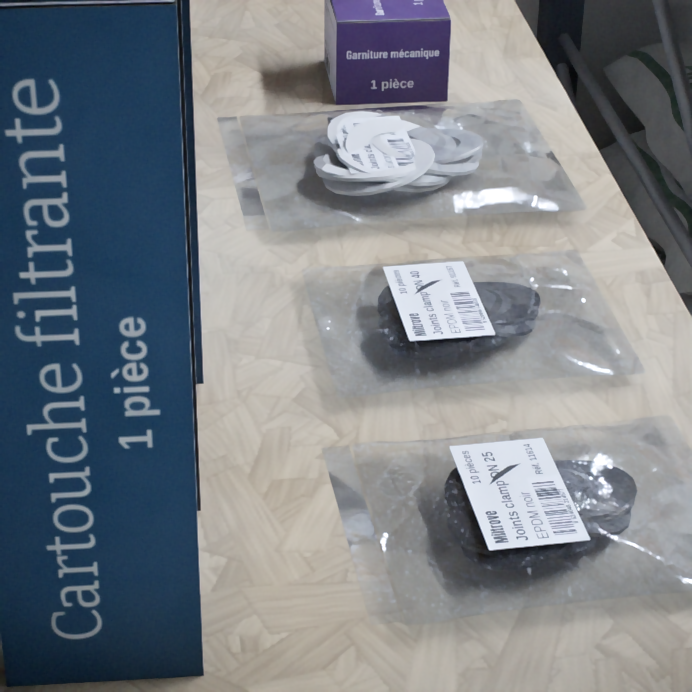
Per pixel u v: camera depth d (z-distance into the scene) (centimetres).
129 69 51.5
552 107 107.8
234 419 78.6
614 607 68.0
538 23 292.6
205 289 88.4
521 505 70.2
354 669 64.8
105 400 57.6
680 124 260.5
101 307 55.7
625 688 64.2
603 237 93.6
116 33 50.9
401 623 67.0
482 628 66.8
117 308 55.8
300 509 73.0
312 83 110.4
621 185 284.4
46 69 51.3
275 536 71.5
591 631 66.8
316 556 70.4
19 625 62.3
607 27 299.9
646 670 65.0
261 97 108.5
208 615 67.3
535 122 105.9
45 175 53.1
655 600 68.4
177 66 51.6
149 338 56.5
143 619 62.7
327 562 70.1
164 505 60.1
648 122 269.7
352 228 94.1
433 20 105.4
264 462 75.8
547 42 288.0
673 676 64.7
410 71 107.0
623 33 300.9
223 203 96.4
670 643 66.3
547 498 70.6
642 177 244.1
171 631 63.2
